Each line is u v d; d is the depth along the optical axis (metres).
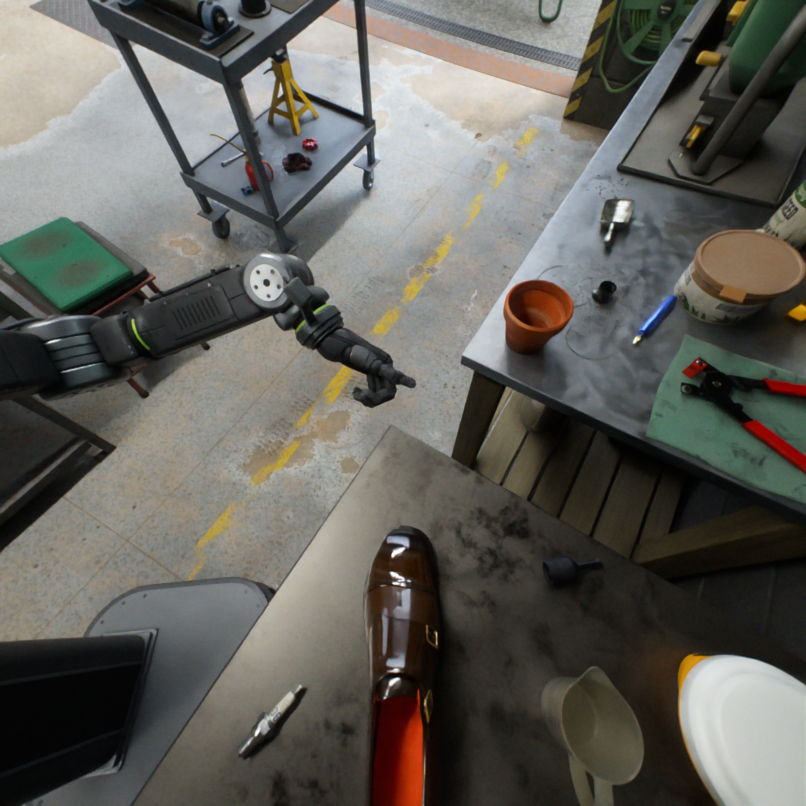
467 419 1.044
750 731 0.462
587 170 1.042
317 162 1.948
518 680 0.543
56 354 0.548
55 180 2.323
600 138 2.477
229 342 1.862
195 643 1.121
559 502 1.284
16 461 1.482
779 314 0.836
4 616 1.395
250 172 1.796
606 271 0.896
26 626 1.380
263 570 1.429
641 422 0.736
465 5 3.151
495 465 1.338
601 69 2.287
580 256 0.917
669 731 0.526
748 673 0.489
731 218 0.954
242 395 1.738
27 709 0.798
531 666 0.550
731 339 0.812
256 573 1.425
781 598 0.818
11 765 0.780
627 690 0.541
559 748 0.517
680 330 0.824
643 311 0.846
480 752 0.514
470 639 0.562
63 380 0.551
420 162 2.423
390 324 1.904
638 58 2.240
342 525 0.628
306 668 0.550
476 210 2.241
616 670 0.549
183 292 0.544
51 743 0.851
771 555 0.824
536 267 0.905
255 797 0.501
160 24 1.413
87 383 0.560
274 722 0.516
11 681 0.765
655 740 0.522
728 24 1.220
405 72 2.811
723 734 0.463
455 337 1.867
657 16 1.983
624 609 0.579
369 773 0.434
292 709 0.533
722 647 0.563
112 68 2.782
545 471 1.328
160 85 2.723
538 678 0.544
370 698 0.455
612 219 0.962
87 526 1.508
